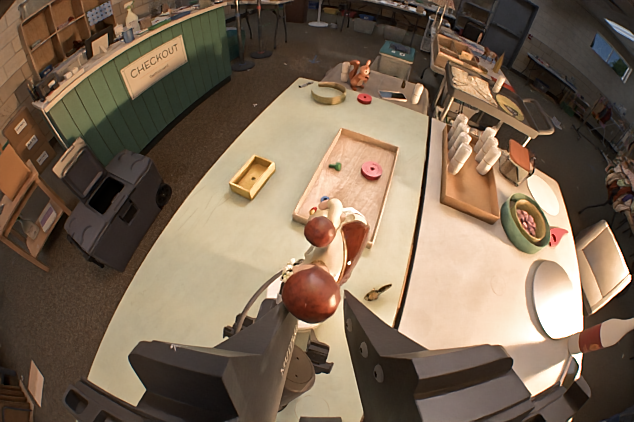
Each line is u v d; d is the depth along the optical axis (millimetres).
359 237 124
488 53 1605
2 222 487
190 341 390
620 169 983
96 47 839
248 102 2056
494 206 639
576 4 1951
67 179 772
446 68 1110
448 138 817
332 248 115
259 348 64
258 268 497
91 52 827
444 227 603
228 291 461
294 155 691
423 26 4610
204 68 1800
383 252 548
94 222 870
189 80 1700
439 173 716
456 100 2284
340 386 380
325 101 846
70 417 432
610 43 1931
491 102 963
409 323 459
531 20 3097
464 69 1137
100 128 1059
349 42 3290
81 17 1057
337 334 438
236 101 2058
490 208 656
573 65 3210
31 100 1024
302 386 179
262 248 524
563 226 664
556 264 554
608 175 1107
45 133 1416
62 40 1063
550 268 545
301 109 825
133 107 1271
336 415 345
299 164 673
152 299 420
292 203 598
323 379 385
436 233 591
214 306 439
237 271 488
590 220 1771
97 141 1071
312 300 81
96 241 839
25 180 675
